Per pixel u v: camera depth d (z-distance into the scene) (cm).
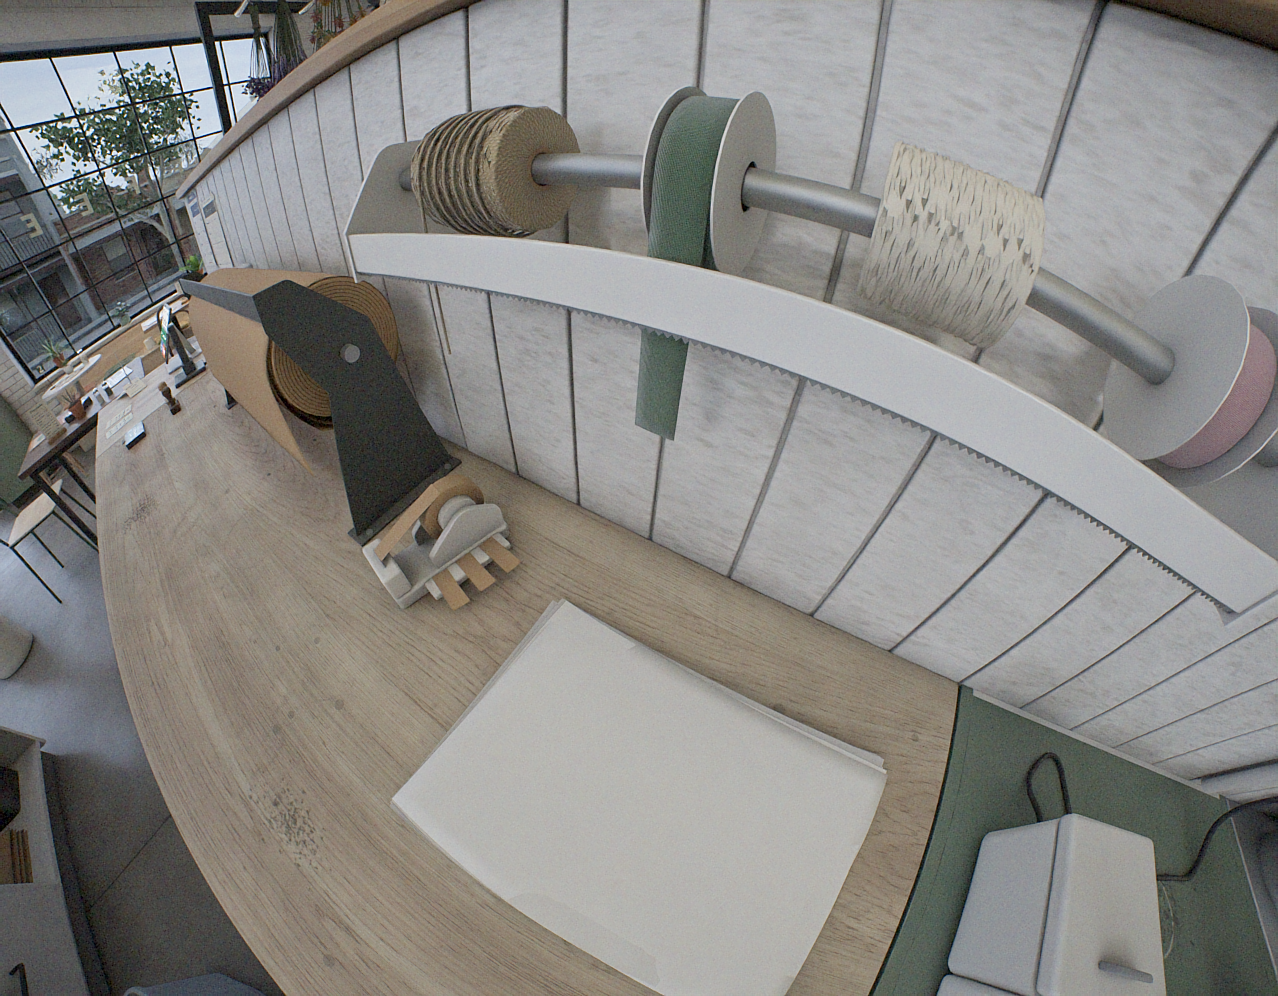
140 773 70.0
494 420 50.0
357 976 15.4
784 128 17.1
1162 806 18.0
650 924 21.2
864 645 39.0
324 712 31.6
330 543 45.5
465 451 57.9
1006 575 25.7
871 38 11.1
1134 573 17.6
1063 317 10.1
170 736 25.0
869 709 34.2
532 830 26.2
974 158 12.6
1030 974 9.2
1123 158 7.5
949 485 25.0
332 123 30.2
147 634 32.1
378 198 22.1
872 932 19.4
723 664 38.0
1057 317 10.4
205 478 52.4
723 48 15.0
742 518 38.5
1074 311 9.6
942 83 10.9
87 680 83.7
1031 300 10.7
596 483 47.0
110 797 59.4
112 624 31.4
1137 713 21.3
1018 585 25.4
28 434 144.6
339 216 40.3
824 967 17.9
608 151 22.8
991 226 8.8
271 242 53.9
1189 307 6.5
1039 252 8.2
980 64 9.1
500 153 16.1
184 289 46.5
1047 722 29.8
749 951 19.2
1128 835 12.1
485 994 16.6
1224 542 5.9
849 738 32.4
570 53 18.4
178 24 106.6
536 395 42.9
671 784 29.3
